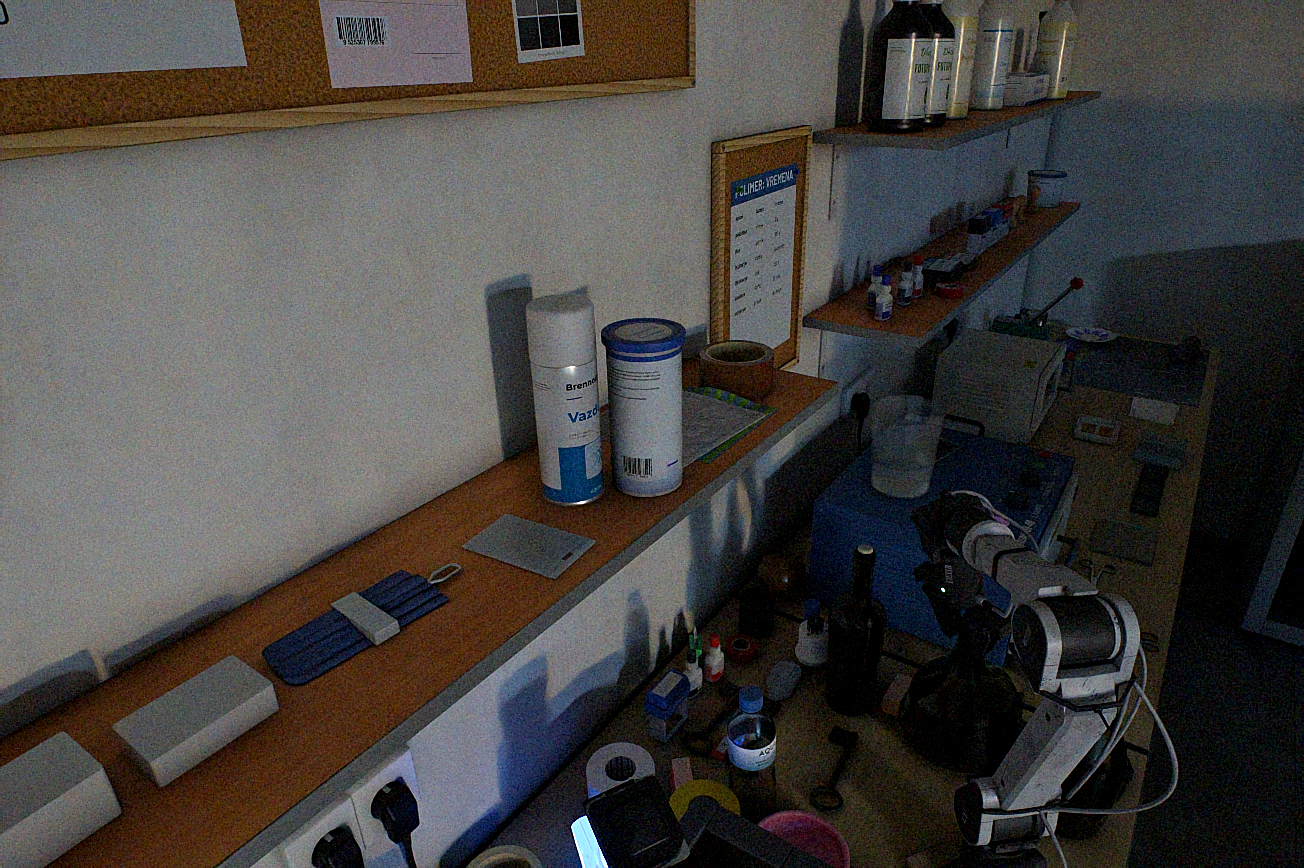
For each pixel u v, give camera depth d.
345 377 0.709
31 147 0.471
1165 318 2.931
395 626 0.635
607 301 0.993
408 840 0.860
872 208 1.645
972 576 1.002
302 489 0.699
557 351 0.740
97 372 0.544
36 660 0.552
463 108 0.726
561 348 0.739
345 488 0.736
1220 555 3.106
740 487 1.432
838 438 1.792
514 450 0.916
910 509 1.347
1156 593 1.463
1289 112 2.516
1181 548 1.590
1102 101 2.798
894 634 1.381
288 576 0.707
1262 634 2.565
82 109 0.492
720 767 1.134
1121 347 2.628
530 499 0.825
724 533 1.421
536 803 1.085
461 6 0.703
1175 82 2.658
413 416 0.783
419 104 0.687
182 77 0.534
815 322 1.470
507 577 0.704
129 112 0.513
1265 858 1.943
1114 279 2.982
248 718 0.546
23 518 0.526
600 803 0.812
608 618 1.167
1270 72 2.507
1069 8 1.916
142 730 0.518
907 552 1.310
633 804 0.813
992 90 1.685
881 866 0.989
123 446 0.569
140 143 0.519
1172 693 2.456
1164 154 2.750
